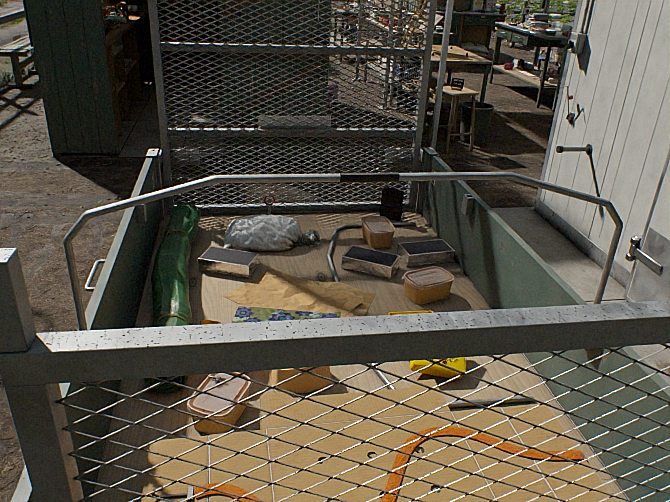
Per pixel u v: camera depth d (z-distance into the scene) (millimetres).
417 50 2485
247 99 4864
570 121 3808
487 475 1246
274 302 2022
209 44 2340
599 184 3535
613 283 3377
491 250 2027
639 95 3156
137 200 1109
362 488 1201
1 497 1901
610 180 3429
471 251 2203
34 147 5133
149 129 5777
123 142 5360
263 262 2283
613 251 1344
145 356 596
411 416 1397
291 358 627
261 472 1226
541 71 7797
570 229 3855
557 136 3980
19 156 4899
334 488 1198
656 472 1244
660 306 708
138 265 1984
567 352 1573
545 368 1691
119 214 3946
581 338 681
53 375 589
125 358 594
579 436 1514
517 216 4208
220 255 2207
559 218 3983
